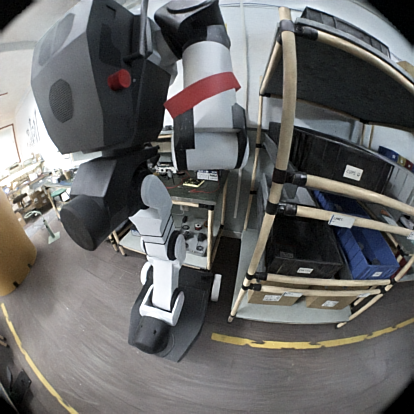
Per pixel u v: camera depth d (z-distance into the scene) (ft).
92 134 0.626
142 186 1.156
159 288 2.328
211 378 1.785
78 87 0.424
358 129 2.202
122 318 2.788
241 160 0.793
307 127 2.795
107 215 0.852
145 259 4.430
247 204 4.459
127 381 1.565
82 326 2.370
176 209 5.365
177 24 0.373
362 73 0.495
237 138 0.747
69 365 1.428
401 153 1.695
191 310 2.622
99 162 0.860
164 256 2.036
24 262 3.086
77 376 1.288
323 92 1.511
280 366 1.797
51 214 6.727
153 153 1.277
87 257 4.309
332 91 1.313
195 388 1.607
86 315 2.646
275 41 0.654
